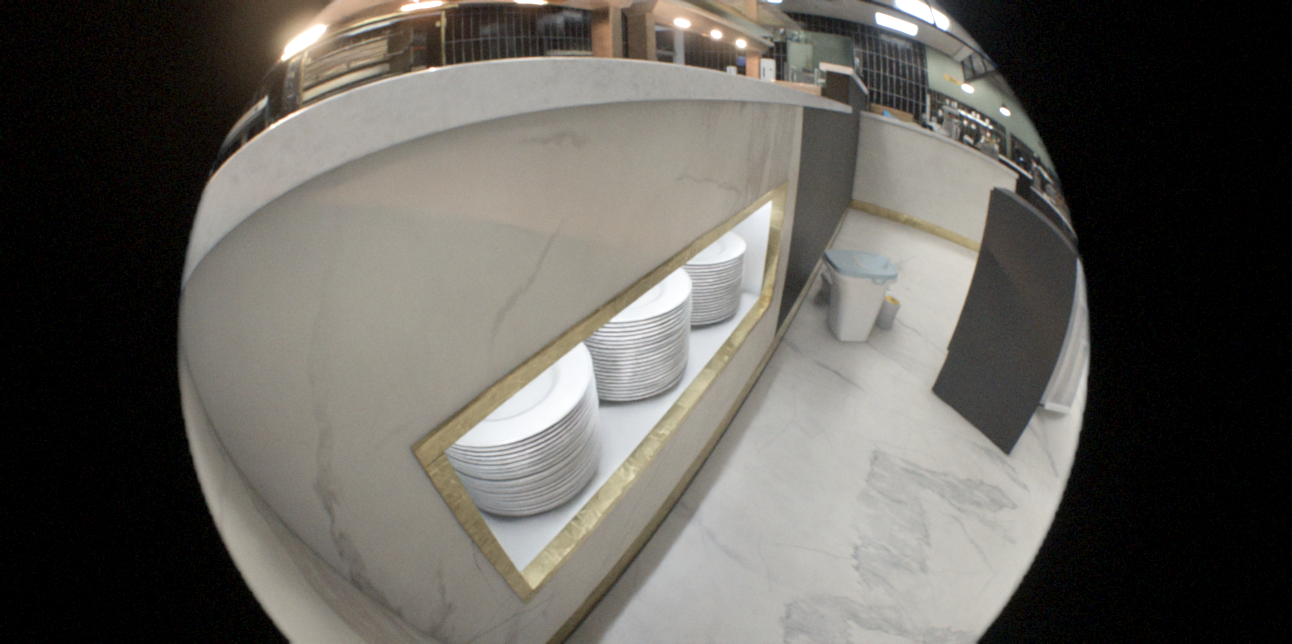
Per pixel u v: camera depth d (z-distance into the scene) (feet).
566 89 0.800
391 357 0.738
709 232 1.882
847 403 3.845
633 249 1.390
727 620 2.209
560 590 1.777
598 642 2.120
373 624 0.586
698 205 1.710
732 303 3.135
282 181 0.376
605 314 1.349
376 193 0.596
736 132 1.823
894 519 2.649
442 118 0.589
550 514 1.861
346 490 0.690
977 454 2.972
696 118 1.456
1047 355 2.138
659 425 2.341
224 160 3.434
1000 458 2.822
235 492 0.325
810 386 4.102
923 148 7.530
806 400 3.932
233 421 0.411
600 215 1.178
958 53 7.313
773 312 3.827
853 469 3.155
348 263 0.595
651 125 1.230
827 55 20.882
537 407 1.658
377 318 0.685
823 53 20.961
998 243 2.529
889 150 8.223
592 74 0.844
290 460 0.551
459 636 1.156
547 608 1.721
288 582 0.321
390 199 0.627
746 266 3.491
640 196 1.319
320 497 0.625
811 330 4.972
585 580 2.007
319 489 0.622
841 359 4.452
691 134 1.465
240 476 0.402
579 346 1.973
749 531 2.792
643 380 2.390
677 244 1.657
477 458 1.507
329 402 0.625
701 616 2.255
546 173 0.942
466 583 1.133
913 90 11.692
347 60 5.526
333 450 0.649
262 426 0.483
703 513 2.963
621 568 2.510
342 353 0.633
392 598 0.845
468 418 0.963
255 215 0.385
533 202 0.942
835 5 9.578
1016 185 12.352
